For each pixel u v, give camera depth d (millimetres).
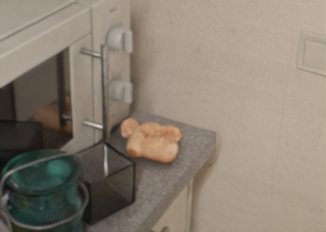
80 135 1010
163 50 1289
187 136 1154
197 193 1433
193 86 1308
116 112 1109
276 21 1192
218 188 1410
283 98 1262
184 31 1256
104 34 1002
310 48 1183
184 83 1311
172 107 1346
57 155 808
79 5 943
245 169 1366
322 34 1178
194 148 1124
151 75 1325
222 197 1418
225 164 1375
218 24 1228
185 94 1322
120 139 1115
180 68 1297
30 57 834
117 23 1032
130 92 1068
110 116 1091
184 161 1087
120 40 1011
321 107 1247
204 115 1333
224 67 1267
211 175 1399
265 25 1202
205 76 1289
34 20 875
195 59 1278
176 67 1299
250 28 1213
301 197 1358
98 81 1021
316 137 1281
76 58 941
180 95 1327
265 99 1274
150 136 1074
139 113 1196
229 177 1387
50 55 876
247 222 1430
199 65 1282
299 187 1347
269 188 1371
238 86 1278
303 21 1177
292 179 1343
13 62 803
